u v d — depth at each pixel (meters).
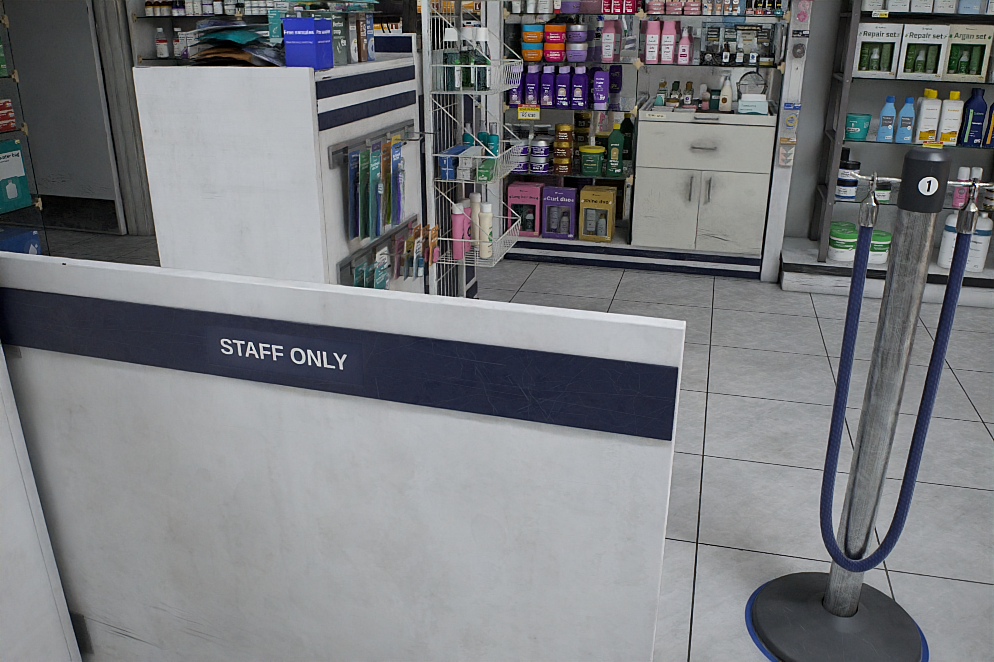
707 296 3.429
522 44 3.576
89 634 1.213
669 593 1.673
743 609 1.625
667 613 1.616
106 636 1.202
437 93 2.380
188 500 1.043
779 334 3.026
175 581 1.108
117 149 4.213
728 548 1.814
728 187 3.511
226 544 1.051
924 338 2.990
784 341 2.961
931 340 2.971
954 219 3.312
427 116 2.410
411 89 2.320
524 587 0.930
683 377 2.669
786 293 3.469
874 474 1.400
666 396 0.791
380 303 0.853
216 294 0.912
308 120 1.771
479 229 2.585
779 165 3.426
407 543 0.958
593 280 3.630
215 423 0.981
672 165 3.540
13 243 3.114
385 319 0.858
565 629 0.935
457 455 0.892
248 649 1.113
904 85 3.482
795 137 3.370
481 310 0.821
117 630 1.189
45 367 1.036
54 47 4.067
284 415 0.944
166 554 1.094
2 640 1.068
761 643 1.535
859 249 1.292
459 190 2.799
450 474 0.904
